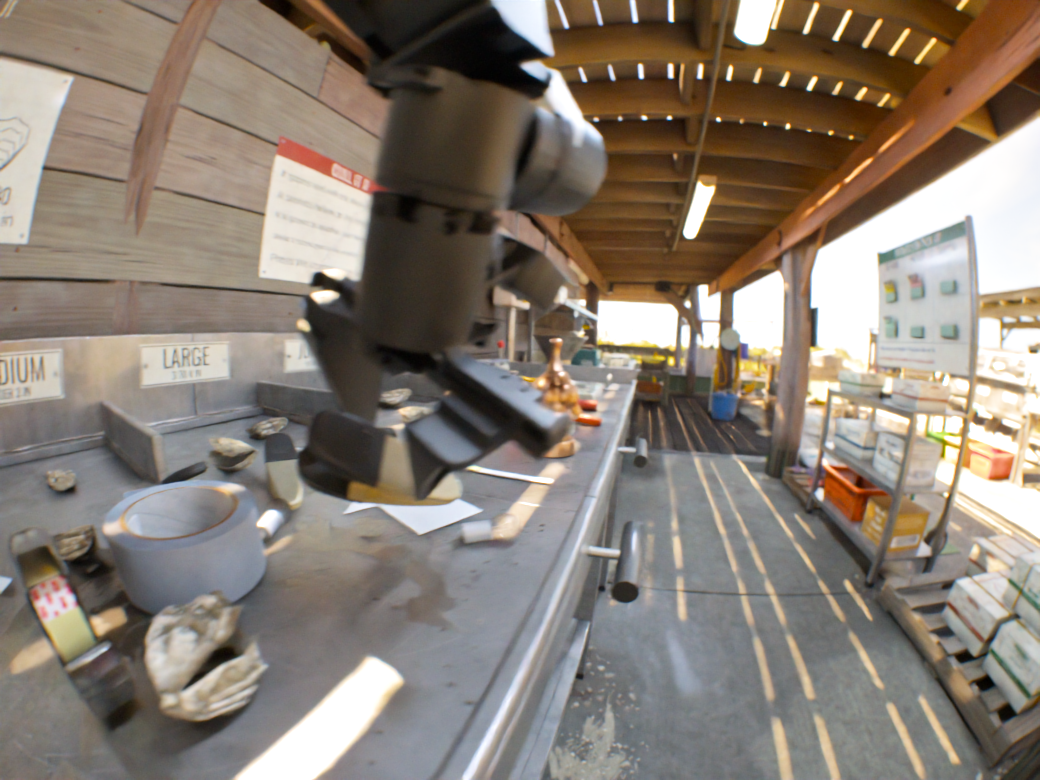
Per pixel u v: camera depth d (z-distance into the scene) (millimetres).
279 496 284
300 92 700
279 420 539
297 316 849
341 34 735
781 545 1705
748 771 531
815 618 1081
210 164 537
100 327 380
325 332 178
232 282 654
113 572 134
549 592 191
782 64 936
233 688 88
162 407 482
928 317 1285
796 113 1258
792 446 2674
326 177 861
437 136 109
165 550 127
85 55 186
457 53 120
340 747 91
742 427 4733
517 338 2470
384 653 151
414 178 116
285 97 663
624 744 705
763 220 2723
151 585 120
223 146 553
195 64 413
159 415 476
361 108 922
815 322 2579
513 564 248
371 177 1035
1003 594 480
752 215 2750
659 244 4147
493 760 94
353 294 197
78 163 269
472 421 149
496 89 104
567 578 208
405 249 129
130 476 296
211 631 94
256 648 113
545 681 185
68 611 57
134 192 394
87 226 322
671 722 762
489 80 148
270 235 730
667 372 6297
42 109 159
